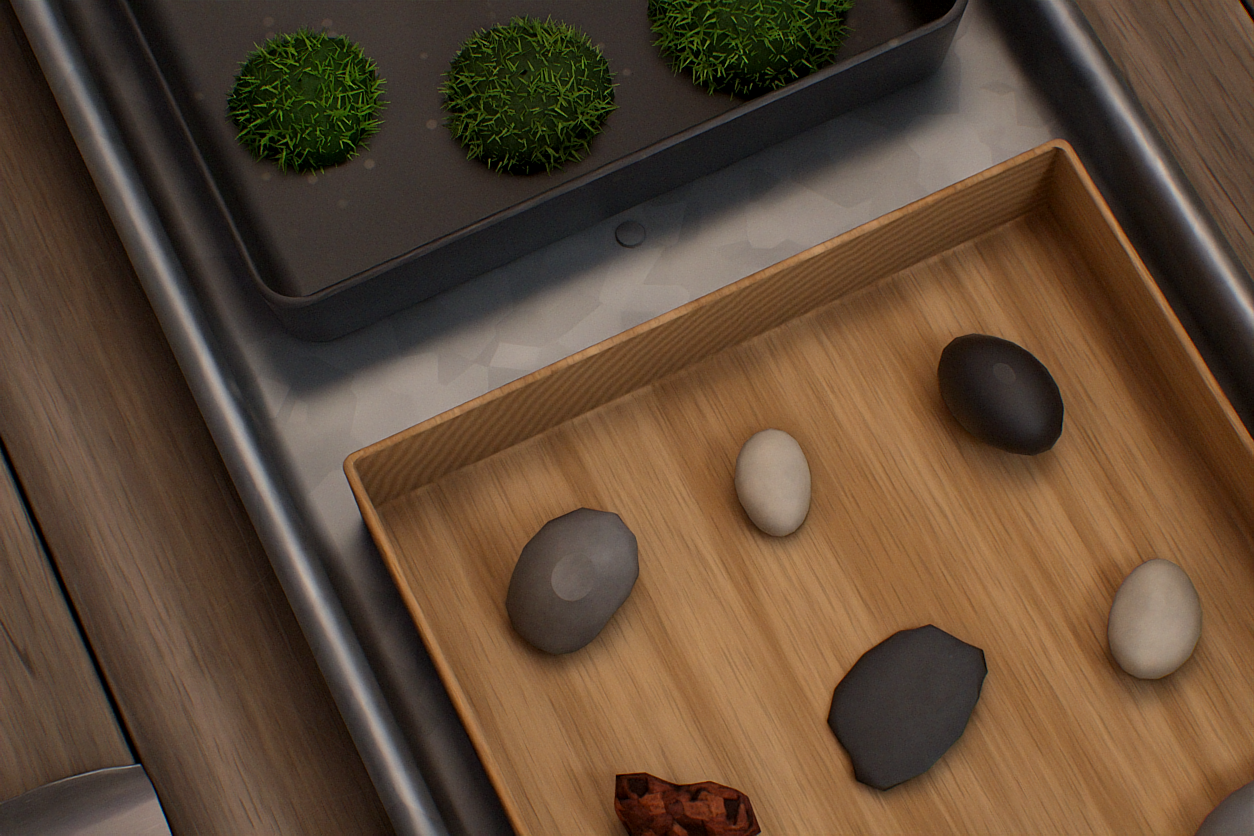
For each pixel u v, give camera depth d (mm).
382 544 761
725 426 807
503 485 804
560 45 839
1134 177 806
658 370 807
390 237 835
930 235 809
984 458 799
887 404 807
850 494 798
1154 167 801
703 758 772
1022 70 847
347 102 839
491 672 784
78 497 819
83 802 779
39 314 841
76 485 820
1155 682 773
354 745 787
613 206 824
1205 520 789
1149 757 765
